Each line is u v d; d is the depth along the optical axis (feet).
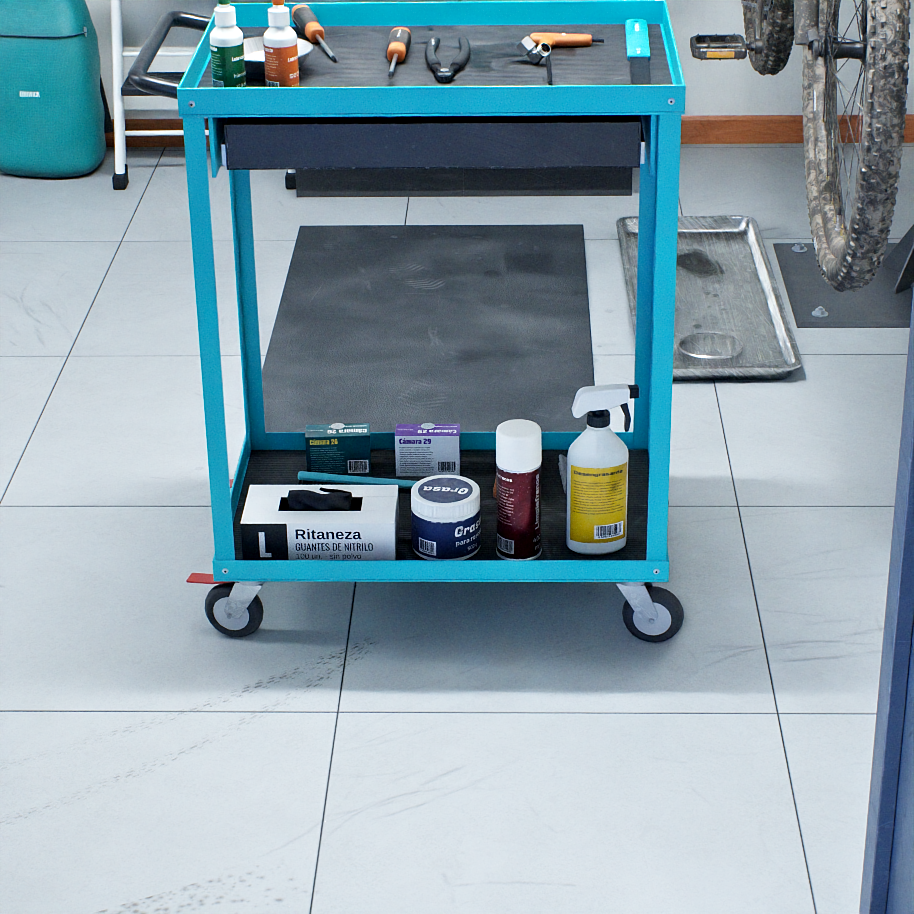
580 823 9.013
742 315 13.823
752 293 14.152
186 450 12.222
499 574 10.014
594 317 13.859
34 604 10.703
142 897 8.617
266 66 9.095
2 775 9.390
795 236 15.104
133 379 13.106
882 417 12.467
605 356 13.305
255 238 15.234
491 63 9.642
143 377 13.130
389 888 8.644
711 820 9.017
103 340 13.649
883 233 10.055
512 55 9.751
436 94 8.984
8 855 8.878
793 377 12.983
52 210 15.817
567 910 8.503
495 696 9.891
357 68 9.605
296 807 9.146
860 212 9.966
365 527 10.052
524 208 15.698
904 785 3.921
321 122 9.652
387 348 13.426
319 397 12.794
